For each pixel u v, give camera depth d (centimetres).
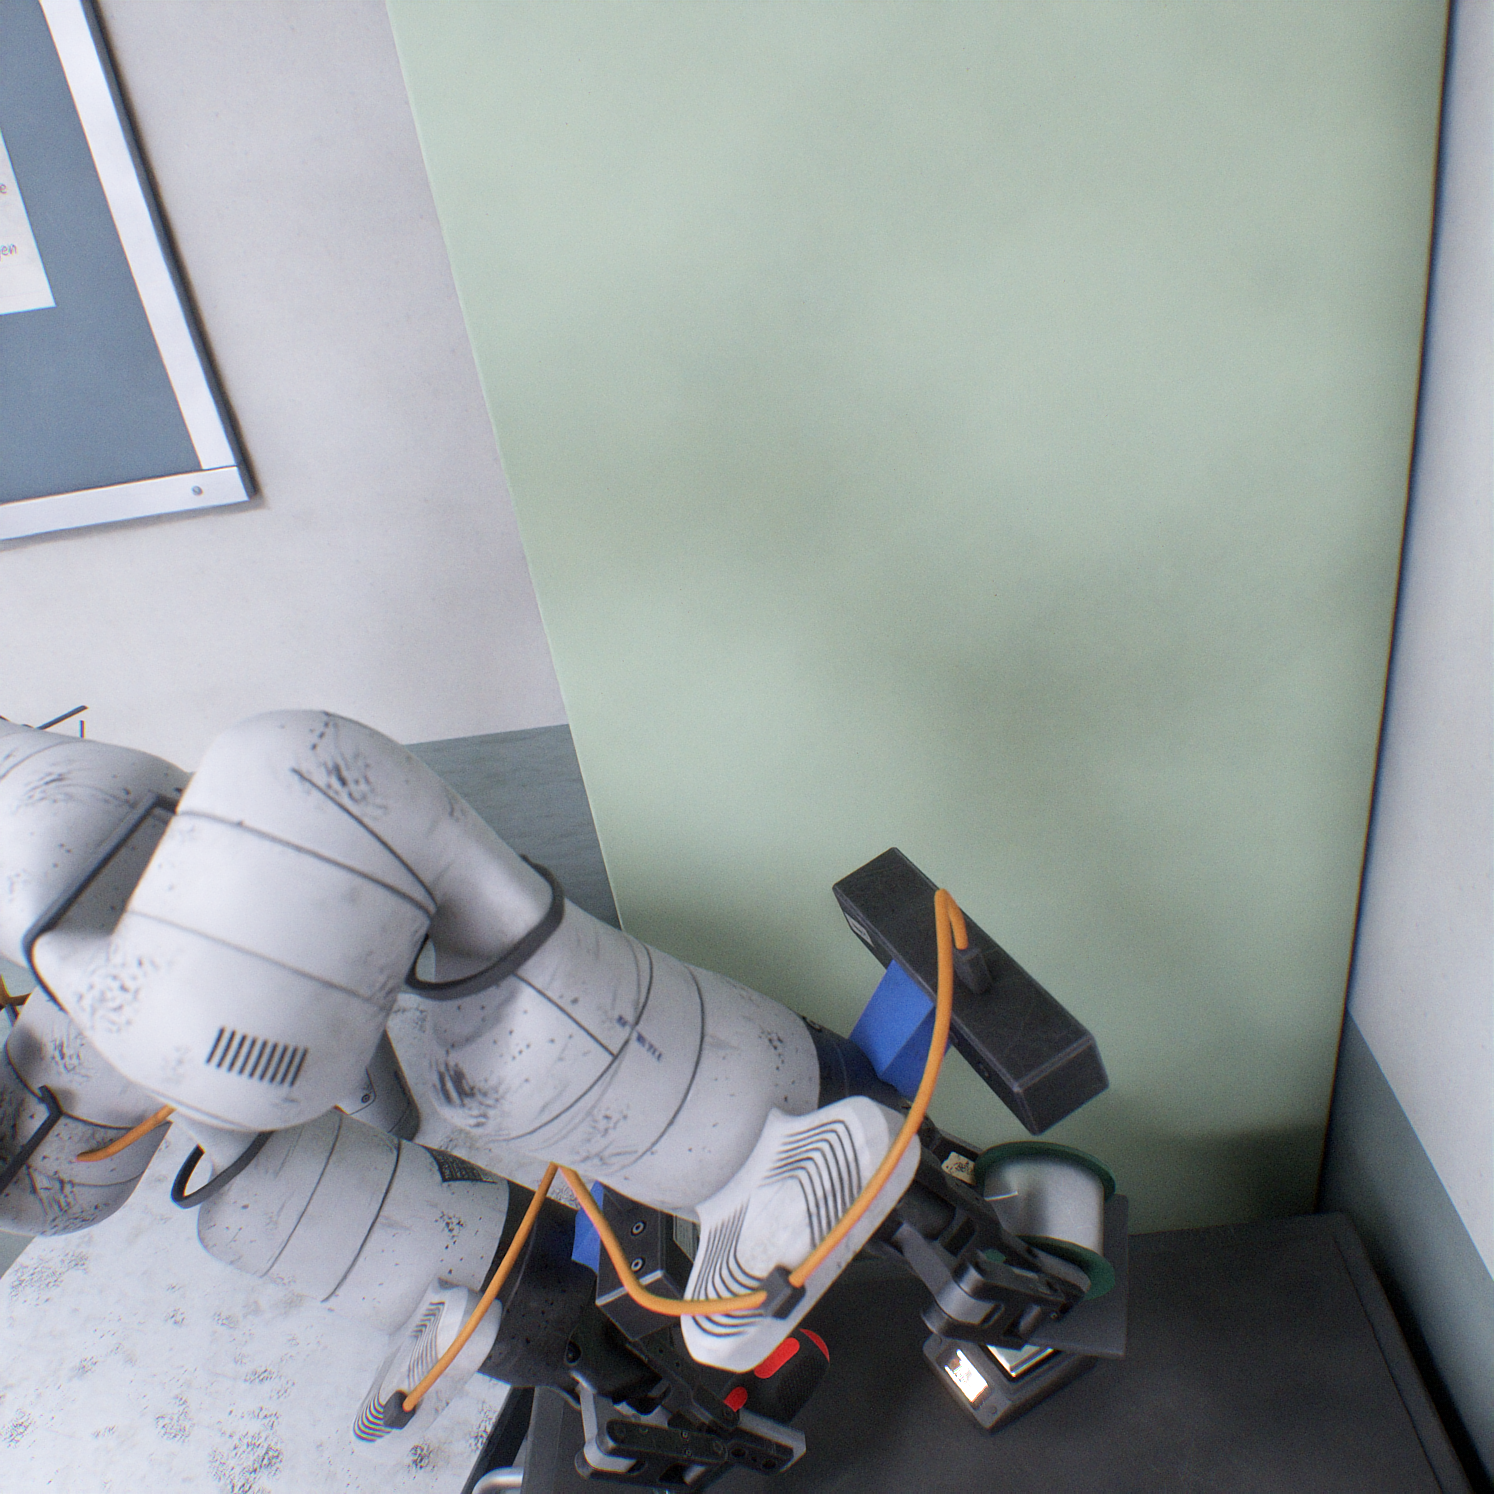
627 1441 49.8
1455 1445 62.5
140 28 87.0
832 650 60.2
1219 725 62.2
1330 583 58.3
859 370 53.4
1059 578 58.2
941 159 49.2
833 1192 35.4
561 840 122.9
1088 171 49.4
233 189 92.7
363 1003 31.1
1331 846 65.9
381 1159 50.9
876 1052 43.4
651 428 54.7
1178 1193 79.9
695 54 47.4
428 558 107.8
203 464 102.0
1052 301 51.9
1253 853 66.2
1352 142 48.6
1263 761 63.3
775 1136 37.9
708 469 55.6
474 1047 35.0
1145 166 49.2
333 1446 81.3
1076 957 69.9
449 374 99.8
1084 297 51.8
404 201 93.2
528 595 109.5
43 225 93.1
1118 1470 59.3
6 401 100.0
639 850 66.3
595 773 63.9
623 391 53.9
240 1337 89.6
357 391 100.5
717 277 51.5
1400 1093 66.1
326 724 32.0
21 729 39.0
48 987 32.4
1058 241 50.7
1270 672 60.7
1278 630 59.5
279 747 31.1
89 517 104.3
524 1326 50.9
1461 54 46.6
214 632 111.6
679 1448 51.0
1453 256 49.8
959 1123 76.7
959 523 56.9
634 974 36.6
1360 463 55.3
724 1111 37.5
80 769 35.2
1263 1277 66.7
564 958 34.7
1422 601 57.1
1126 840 65.8
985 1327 41.8
